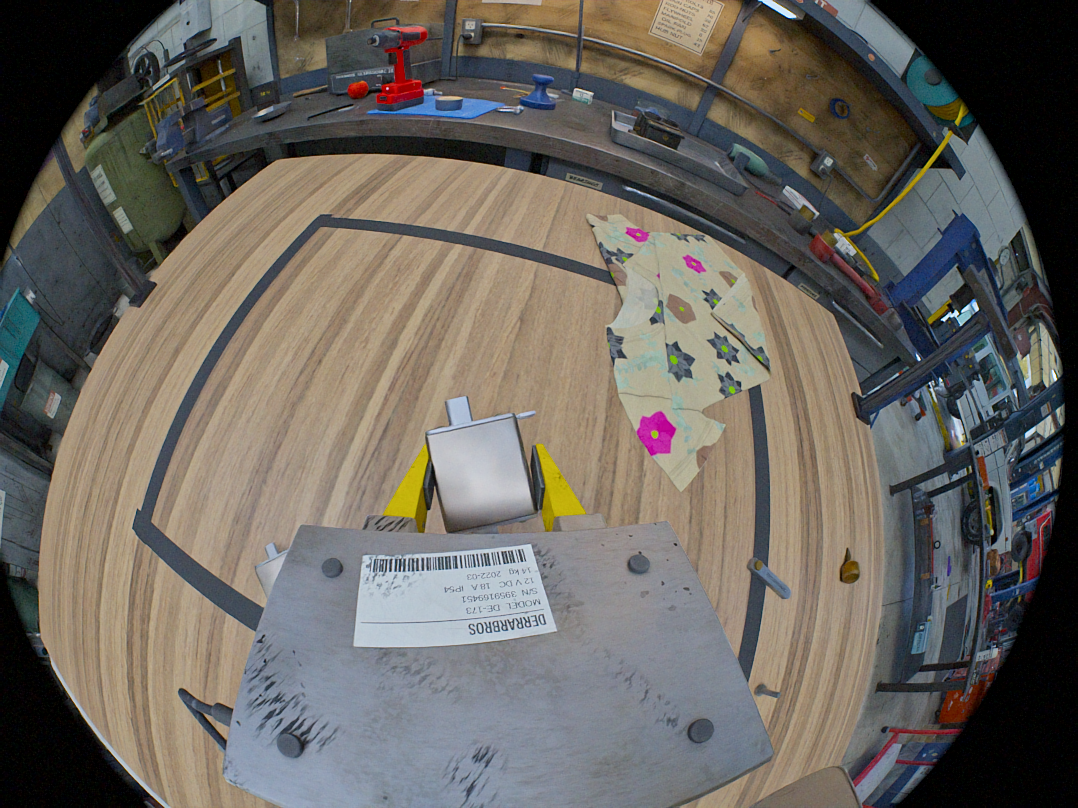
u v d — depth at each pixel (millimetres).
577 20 540
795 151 695
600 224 482
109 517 174
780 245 557
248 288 344
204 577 198
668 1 371
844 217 796
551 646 64
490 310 374
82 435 190
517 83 815
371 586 73
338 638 58
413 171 507
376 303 357
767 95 556
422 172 508
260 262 366
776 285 545
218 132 511
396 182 483
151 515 201
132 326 283
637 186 597
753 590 277
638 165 530
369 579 74
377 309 353
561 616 71
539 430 320
